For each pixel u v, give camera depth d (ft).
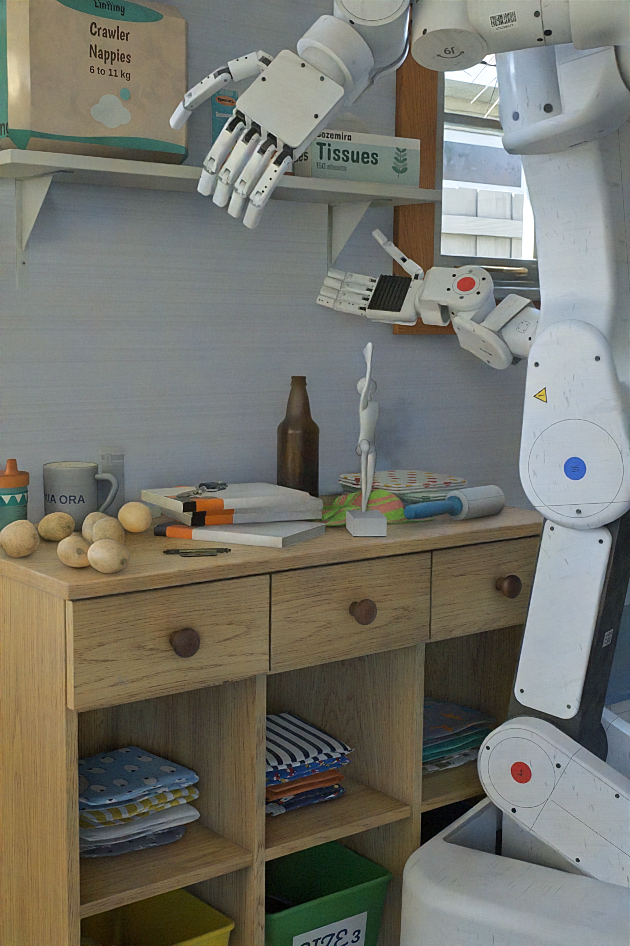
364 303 6.980
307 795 6.413
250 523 6.200
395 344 7.885
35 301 6.378
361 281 7.045
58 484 6.144
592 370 5.190
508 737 5.598
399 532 6.281
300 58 4.131
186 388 6.980
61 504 6.154
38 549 5.715
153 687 5.345
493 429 8.498
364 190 6.849
